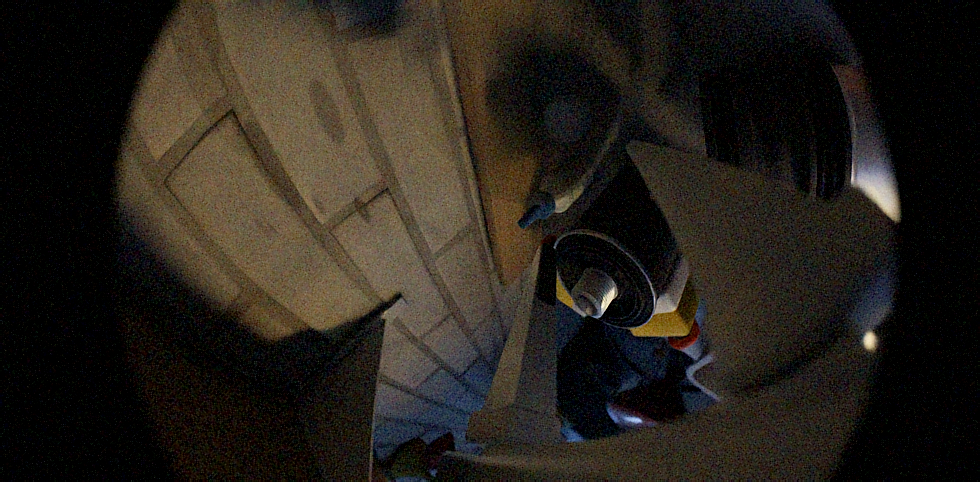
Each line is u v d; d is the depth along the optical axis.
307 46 0.096
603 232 0.129
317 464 0.140
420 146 0.201
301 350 0.183
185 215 0.072
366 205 0.187
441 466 0.055
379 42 0.131
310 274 0.167
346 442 0.164
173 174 0.058
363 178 0.173
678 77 0.130
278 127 0.107
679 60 0.122
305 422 0.167
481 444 0.067
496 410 0.066
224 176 0.088
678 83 0.133
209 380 0.087
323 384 0.200
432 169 0.222
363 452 0.159
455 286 0.340
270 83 0.090
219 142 0.078
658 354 0.467
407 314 0.285
